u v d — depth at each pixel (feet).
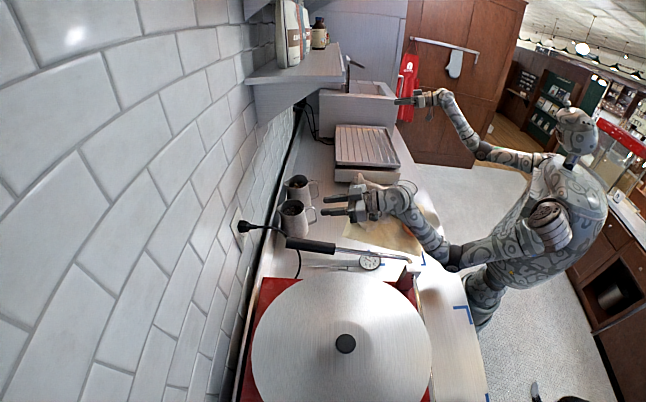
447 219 7.344
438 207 7.751
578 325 4.288
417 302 1.542
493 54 5.887
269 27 2.208
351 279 1.582
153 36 0.672
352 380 1.088
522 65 13.194
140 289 0.794
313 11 3.812
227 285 1.733
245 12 1.437
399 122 8.424
